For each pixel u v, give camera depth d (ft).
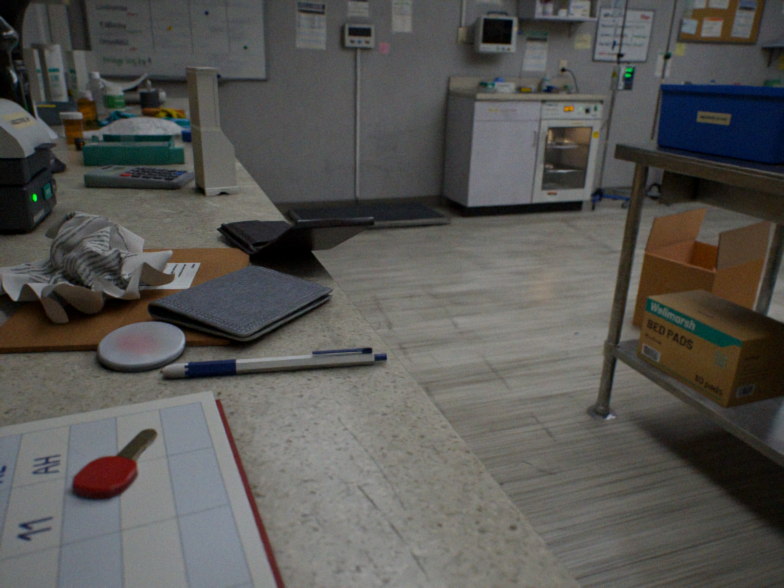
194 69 2.905
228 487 0.936
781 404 5.616
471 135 14.912
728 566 4.920
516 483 5.810
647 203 18.030
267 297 1.647
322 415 1.205
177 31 13.370
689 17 16.348
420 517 0.943
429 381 7.620
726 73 18.579
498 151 15.225
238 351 1.458
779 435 5.138
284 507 0.956
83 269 1.684
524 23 15.918
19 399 1.233
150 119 5.187
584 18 15.551
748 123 5.069
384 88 15.315
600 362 8.239
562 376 7.837
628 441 6.515
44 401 1.228
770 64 19.009
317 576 0.831
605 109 17.609
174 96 13.818
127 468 0.943
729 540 5.190
